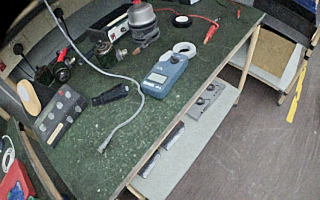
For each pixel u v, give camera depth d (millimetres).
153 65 444
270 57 1000
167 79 381
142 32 466
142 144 353
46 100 396
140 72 438
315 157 993
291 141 1071
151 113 382
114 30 476
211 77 423
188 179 1049
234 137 1131
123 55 456
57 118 350
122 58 463
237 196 973
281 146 1066
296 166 993
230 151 1095
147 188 852
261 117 1171
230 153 1089
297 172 975
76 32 581
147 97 401
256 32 643
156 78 384
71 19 517
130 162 340
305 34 670
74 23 542
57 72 414
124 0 662
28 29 328
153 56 460
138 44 494
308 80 1283
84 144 366
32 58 469
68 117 365
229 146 1109
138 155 344
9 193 308
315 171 952
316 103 1175
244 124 1162
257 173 1015
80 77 464
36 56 481
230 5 583
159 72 393
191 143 930
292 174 976
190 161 891
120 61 468
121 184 324
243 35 478
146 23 431
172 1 615
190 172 1066
